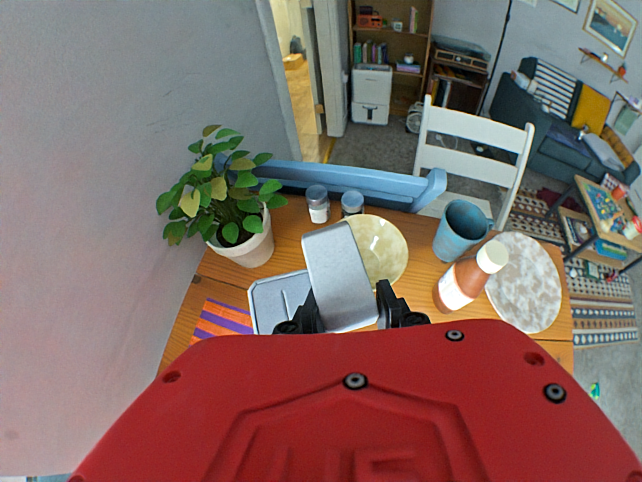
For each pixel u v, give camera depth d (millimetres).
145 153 283
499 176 632
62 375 159
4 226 97
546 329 282
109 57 166
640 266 763
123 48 178
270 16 447
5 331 91
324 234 121
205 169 212
